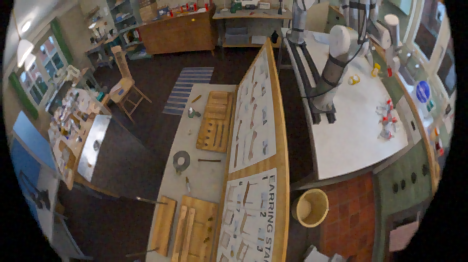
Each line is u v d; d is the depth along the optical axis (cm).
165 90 198.8
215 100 75.2
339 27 39.1
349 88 74.9
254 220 22.7
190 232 32.3
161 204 39.6
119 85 144.2
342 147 50.5
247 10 181.7
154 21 202.6
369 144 44.9
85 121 72.0
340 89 75.8
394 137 37.6
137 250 51.7
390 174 40.8
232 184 41.0
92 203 70.0
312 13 192.2
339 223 56.5
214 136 61.9
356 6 31.8
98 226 51.7
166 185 46.8
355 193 69.0
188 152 57.6
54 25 106.2
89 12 203.7
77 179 43.5
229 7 192.9
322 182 76.5
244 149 43.2
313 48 111.8
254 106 47.9
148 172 95.1
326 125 61.3
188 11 201.8
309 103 71.1
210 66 225.8
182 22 201.4
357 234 36.5
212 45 222.8
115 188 52.8
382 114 52.0
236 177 40.6
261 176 28.6
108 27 254.8
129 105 184.5
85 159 42.8
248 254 17.1
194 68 226.4
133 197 66.5
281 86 180.5
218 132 63.1
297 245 57.6
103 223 58.3
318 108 63.9
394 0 43.6
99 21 239.7
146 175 91.1
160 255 24.0
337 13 150.9
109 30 239.9
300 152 117.8
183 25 205.0
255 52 240.9
